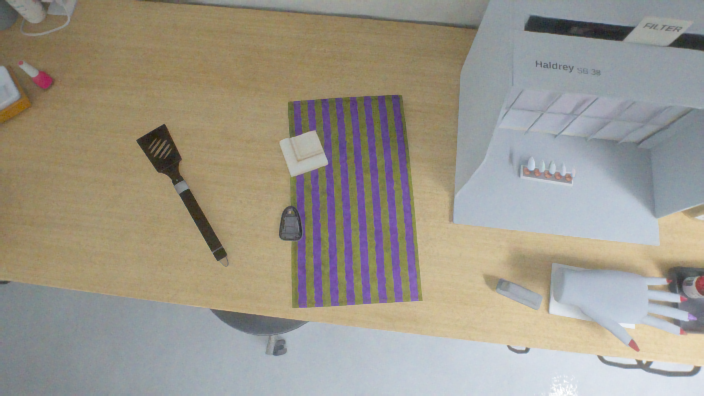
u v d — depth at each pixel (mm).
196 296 754
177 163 815
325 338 1454
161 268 769
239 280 761
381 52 885
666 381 1396
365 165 813
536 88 523
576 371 1411
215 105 857
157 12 923
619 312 672
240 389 1413
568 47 538
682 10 552
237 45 896
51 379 1428
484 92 644
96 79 879
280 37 899
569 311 731
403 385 1409
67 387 1421
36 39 910
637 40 552
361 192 798
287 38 898
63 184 816
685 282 728
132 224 792
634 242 759
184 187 797
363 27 903
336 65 878
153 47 898
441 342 1444
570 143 813
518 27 547
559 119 764
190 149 832
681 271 748
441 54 882
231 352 1446
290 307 747
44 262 775
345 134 831
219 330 1466
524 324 732
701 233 770
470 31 896
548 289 748
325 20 909
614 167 799
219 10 921
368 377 1418
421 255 768
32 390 1419
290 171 799
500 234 776
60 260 775
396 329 734
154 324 1475
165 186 812
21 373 1435
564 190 788
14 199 810
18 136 846
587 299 675
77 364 1441
